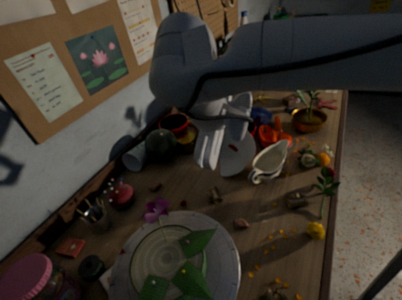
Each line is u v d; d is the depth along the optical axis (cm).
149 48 83.1
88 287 53.5
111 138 77.0
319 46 19.7
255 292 47.9
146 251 47.0
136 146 83.2
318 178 63.0
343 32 19.1
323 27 19.8
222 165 77.0
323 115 85.0
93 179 71.9
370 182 164.3
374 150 187.3
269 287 48.3
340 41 19.2
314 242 54.1
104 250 60.2
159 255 46.0
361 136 202.2
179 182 75.1
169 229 50.2
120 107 77.9
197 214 57.0
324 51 19.7
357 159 182.6
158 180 77.2
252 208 63.7
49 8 52.4
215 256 48.4
